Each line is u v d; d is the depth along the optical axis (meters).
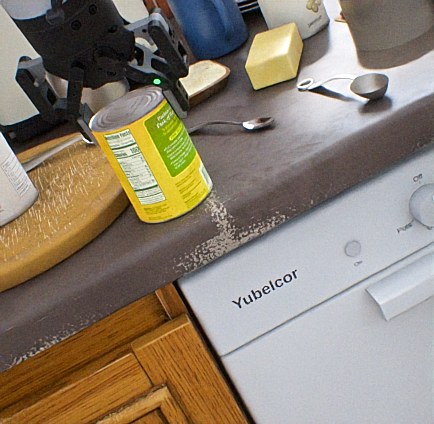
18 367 0.843
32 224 0.846
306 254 0.843
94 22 0.669
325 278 0.860
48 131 1.129
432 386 0.959
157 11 0.700
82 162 0.930
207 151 0.872
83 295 0.757
